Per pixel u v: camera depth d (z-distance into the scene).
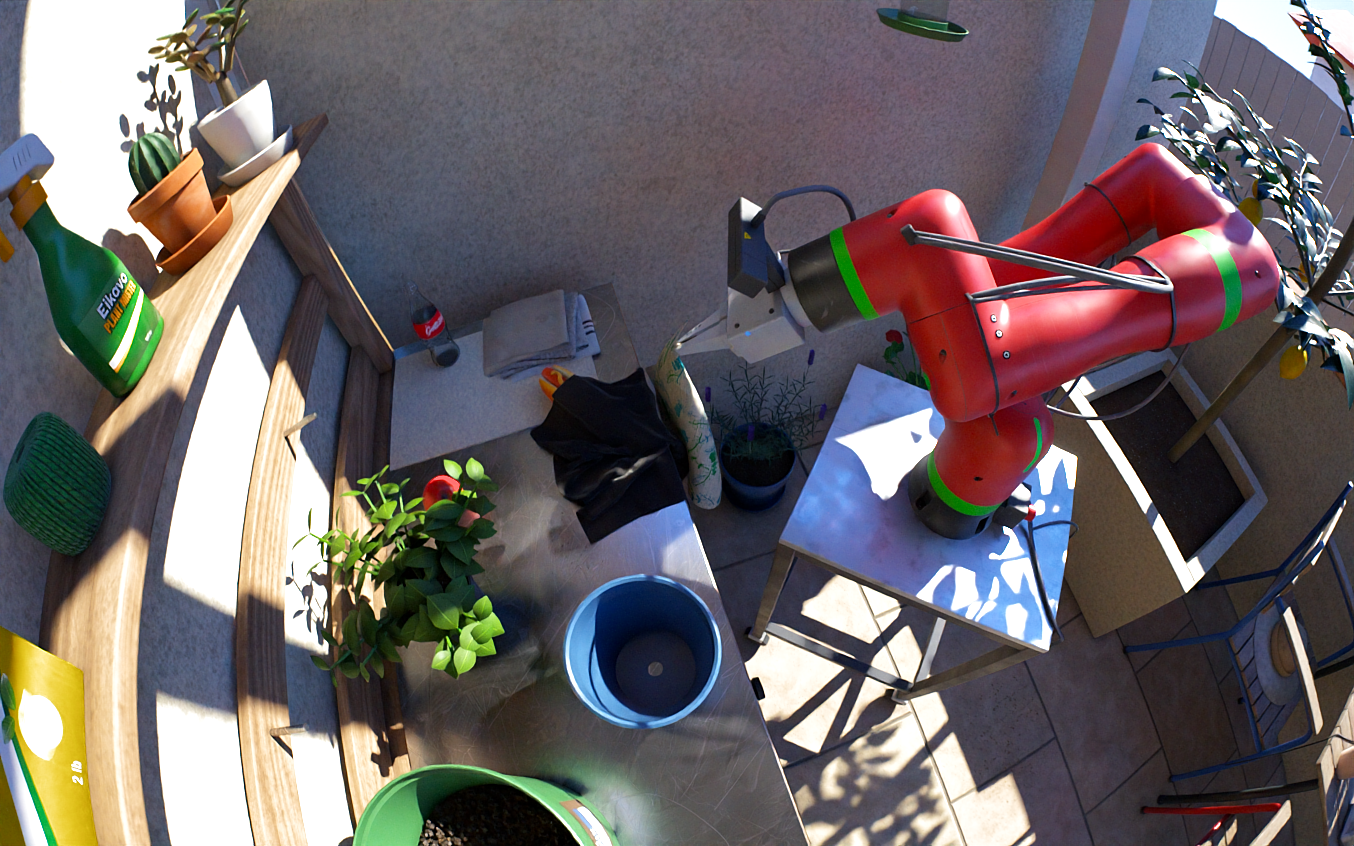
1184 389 1.268
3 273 0.115
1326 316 1.540
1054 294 0.427
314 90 0.544
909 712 1.238
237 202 0.375
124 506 0.179
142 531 0.180
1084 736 1.109
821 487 0.782
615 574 0.640
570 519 0.684
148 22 0.214
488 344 0.854
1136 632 1.251
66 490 0.143
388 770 0.488
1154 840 0.843
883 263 0.457
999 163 1.070
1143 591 1.049
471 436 0.761
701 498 0.815
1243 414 1.118
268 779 0.293
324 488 0.636
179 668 0.272
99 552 0.162
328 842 0.352
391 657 0.445
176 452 0.345
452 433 0.766
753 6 0.667
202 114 0.377
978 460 0.584
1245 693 0.724
